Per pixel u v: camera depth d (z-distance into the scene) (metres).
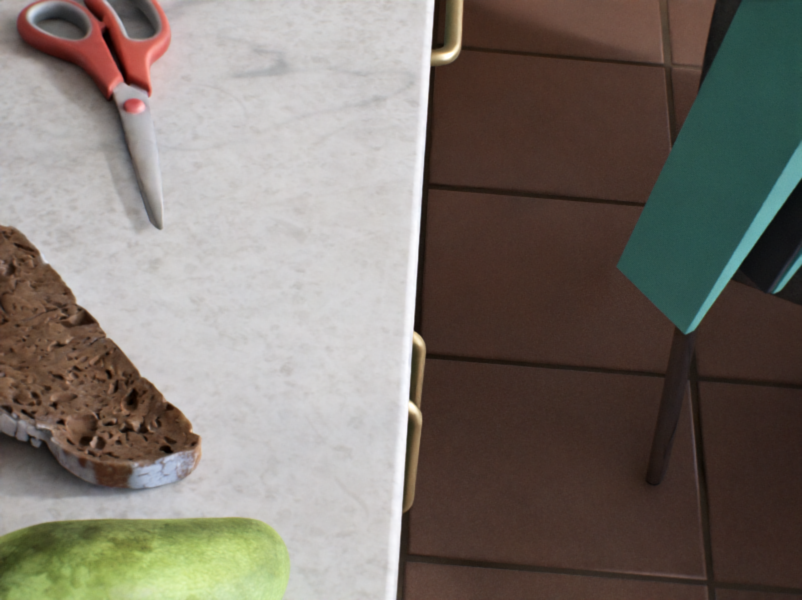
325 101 1.176
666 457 2.294
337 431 0.985
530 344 2.463
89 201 1.097
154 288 1.050
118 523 0.861
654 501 2.290
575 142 2.760
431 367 2.422
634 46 2.934
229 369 1.011
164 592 0.838
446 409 2.373
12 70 1.177
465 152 2.727
